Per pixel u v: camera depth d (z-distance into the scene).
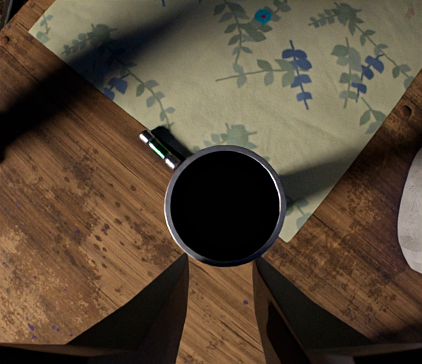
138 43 0.386
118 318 0.079
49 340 0.351
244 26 0.383
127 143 0.373
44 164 0.375
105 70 0.384
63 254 0.362
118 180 0.369
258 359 0.341
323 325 0.075
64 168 0.373
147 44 0.386
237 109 0.372
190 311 0.350
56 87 0.385
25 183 0.373
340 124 0.366
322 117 0.367
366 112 0.366
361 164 0.361
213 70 0.378
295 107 0.370
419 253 0.289
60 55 0.389
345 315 0.343
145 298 0.089
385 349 0.052
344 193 0.358
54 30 0.394
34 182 0.373
